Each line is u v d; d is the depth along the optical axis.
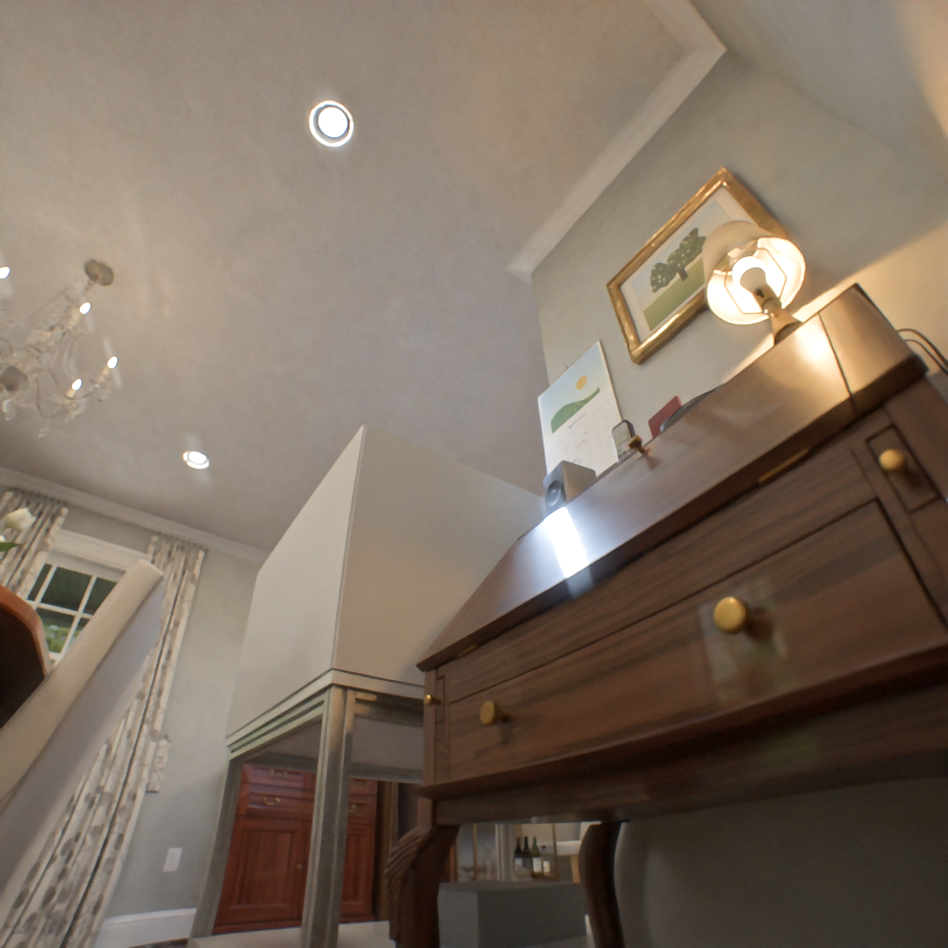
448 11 1.392
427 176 1.802
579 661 0.563
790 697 0.326
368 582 1.103
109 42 1.423
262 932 1.294
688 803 0.569
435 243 2.023
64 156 1.651
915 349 0.731
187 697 3.074
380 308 2.260
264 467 3.100
